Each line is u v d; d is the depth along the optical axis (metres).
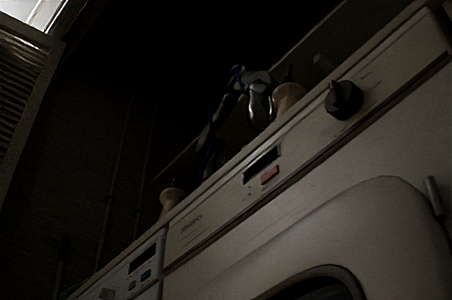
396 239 0.482
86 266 1.831
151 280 0.932
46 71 1.951
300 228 0.612
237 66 1.506
